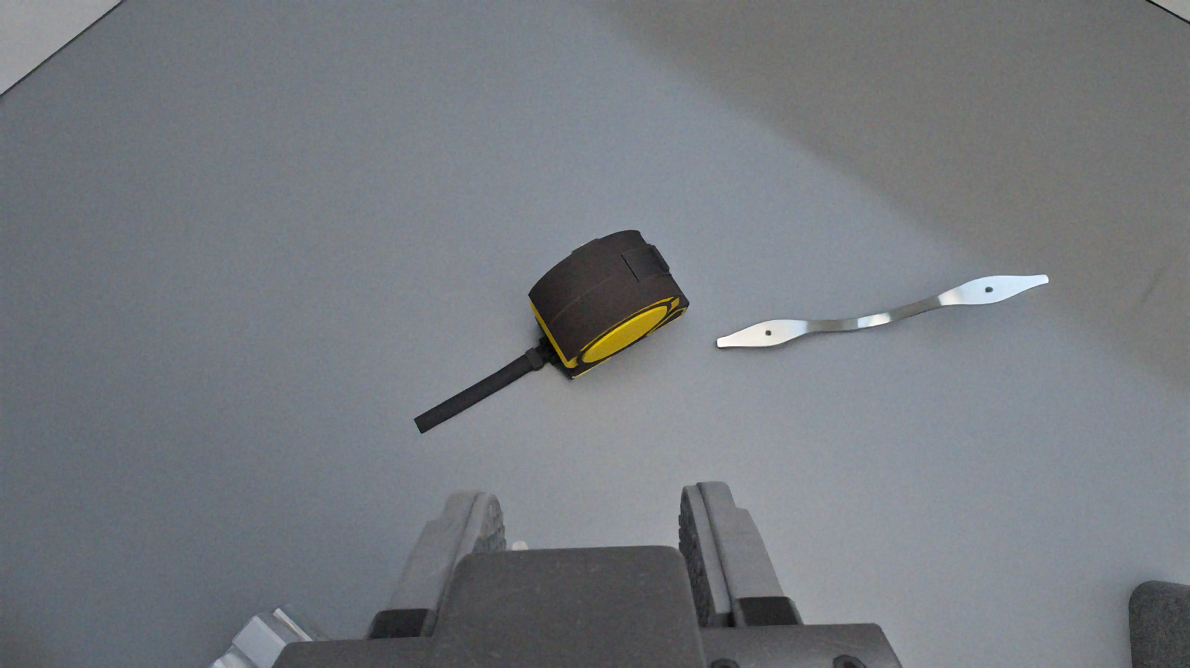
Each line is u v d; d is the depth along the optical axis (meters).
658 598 0.077
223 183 0.422
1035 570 0.364
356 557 0.356
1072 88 0.461
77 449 0.369
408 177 0.427
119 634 0.342
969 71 0.464
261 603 0.348
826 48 0.466
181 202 0.417
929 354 0.400
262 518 0.361
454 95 0.446
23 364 0.383
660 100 0.450
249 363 0.387
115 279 0.400
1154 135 0.451
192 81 0.444
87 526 0.357
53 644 0.340
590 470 0.373
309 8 0.465
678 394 0.388
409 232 0.415
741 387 0.390
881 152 0.442
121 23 0.456
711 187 0.430
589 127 0.442
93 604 0.346
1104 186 0.438
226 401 0.380
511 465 0.373
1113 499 0.376
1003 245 0.423
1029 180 0.438
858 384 0.393
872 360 0.398
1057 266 0.420
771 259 0.416
